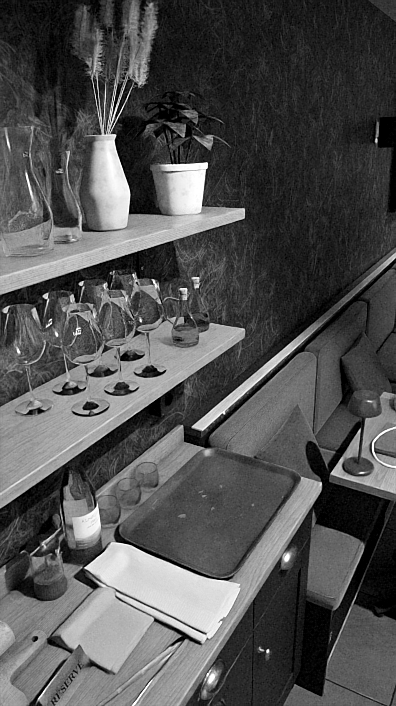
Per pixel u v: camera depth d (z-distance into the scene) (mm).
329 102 2399
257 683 1368
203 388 1813
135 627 1040
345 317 2728
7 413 1028
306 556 1566
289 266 2305
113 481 1414
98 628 1040
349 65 2557
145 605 1091
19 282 756
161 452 1594
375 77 2979
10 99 962
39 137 1037
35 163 1040
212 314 1779
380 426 2044
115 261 1304
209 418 1718
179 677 946
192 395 1755
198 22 1424
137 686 931
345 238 2971
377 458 1831
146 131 1122
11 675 935
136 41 974
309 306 2627
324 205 2570
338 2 2296
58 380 1164
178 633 1036
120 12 1163
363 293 3156
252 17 1670
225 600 1082
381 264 3646
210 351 1298
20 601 1115
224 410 1768
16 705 880
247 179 1830
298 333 2425
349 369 2617
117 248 930
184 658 983
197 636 1019
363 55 2724
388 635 2015
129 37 991
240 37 1627
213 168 1624
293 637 1649
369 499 2095
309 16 2051
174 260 1527
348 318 2726
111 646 1000
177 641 1006
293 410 2096
